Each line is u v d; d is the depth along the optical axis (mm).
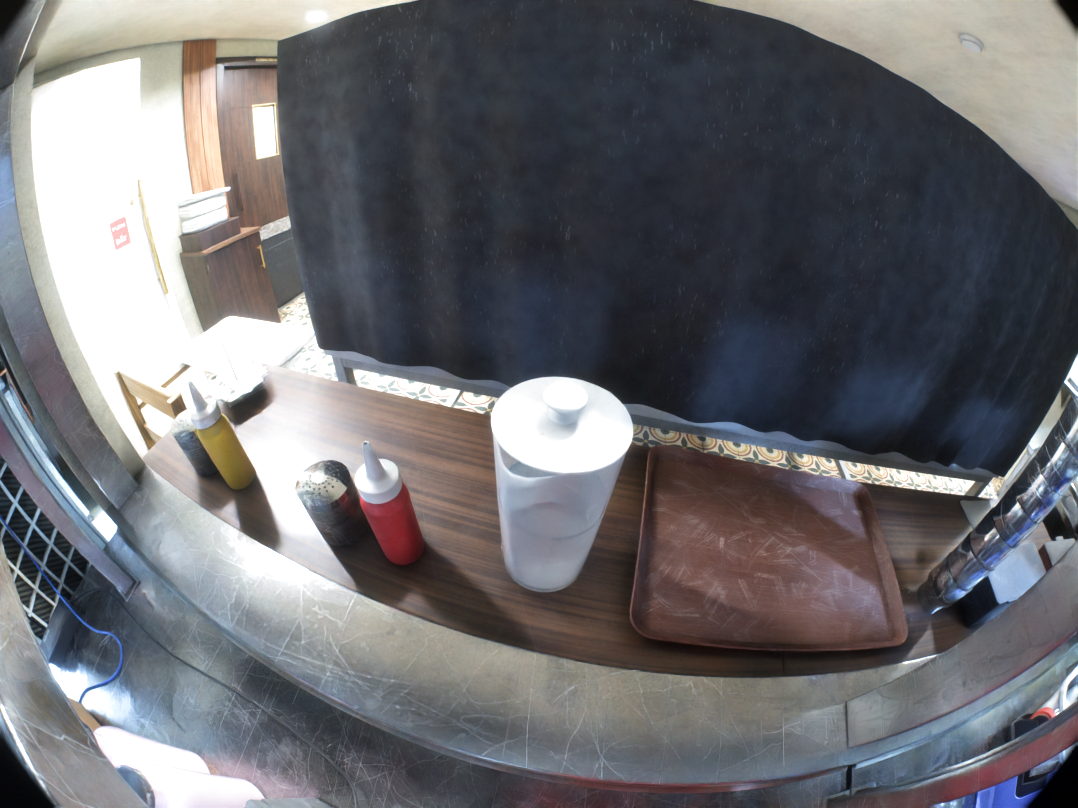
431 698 279
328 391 649
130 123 790
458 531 452
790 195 430
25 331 170
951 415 512
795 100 348
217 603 302
